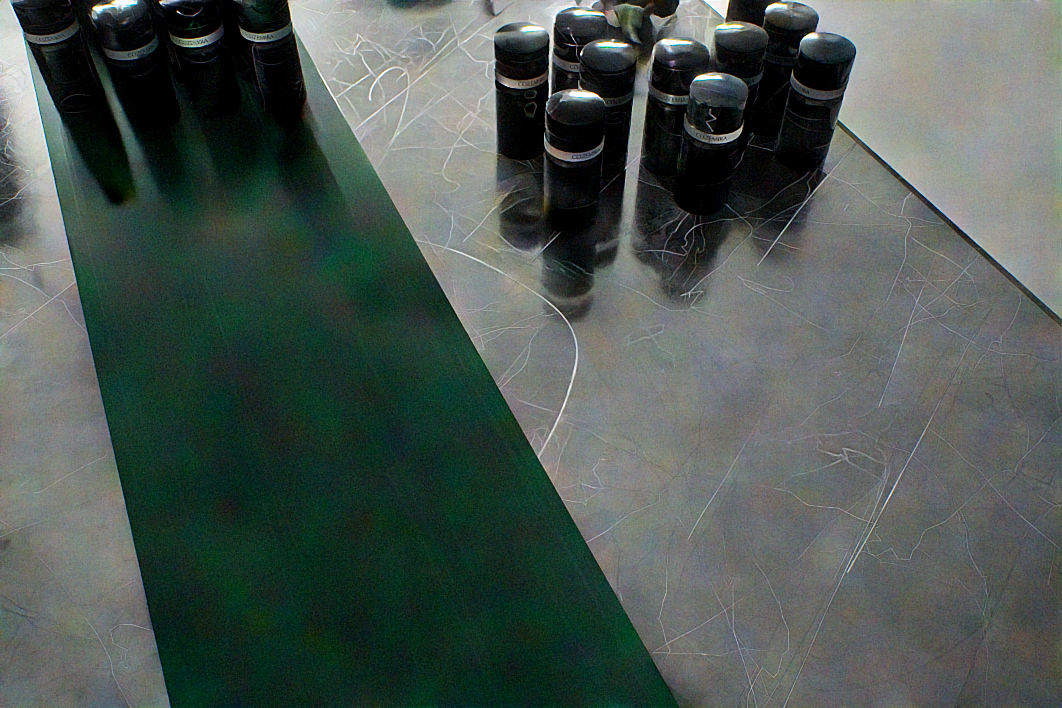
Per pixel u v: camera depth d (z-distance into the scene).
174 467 0.407
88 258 0.491
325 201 0.521
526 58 0.496
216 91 0.555
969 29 2.169
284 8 0.531
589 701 0.343
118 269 0.485
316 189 0.527
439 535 0.387
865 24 2.179
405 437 0.418
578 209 0.493
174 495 0.398
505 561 0.379
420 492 0.400
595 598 0.369
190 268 0.486
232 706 0.341
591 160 0.474
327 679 0.348
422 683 0.347
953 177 1.823
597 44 0.497
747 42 0.499
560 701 0.343
